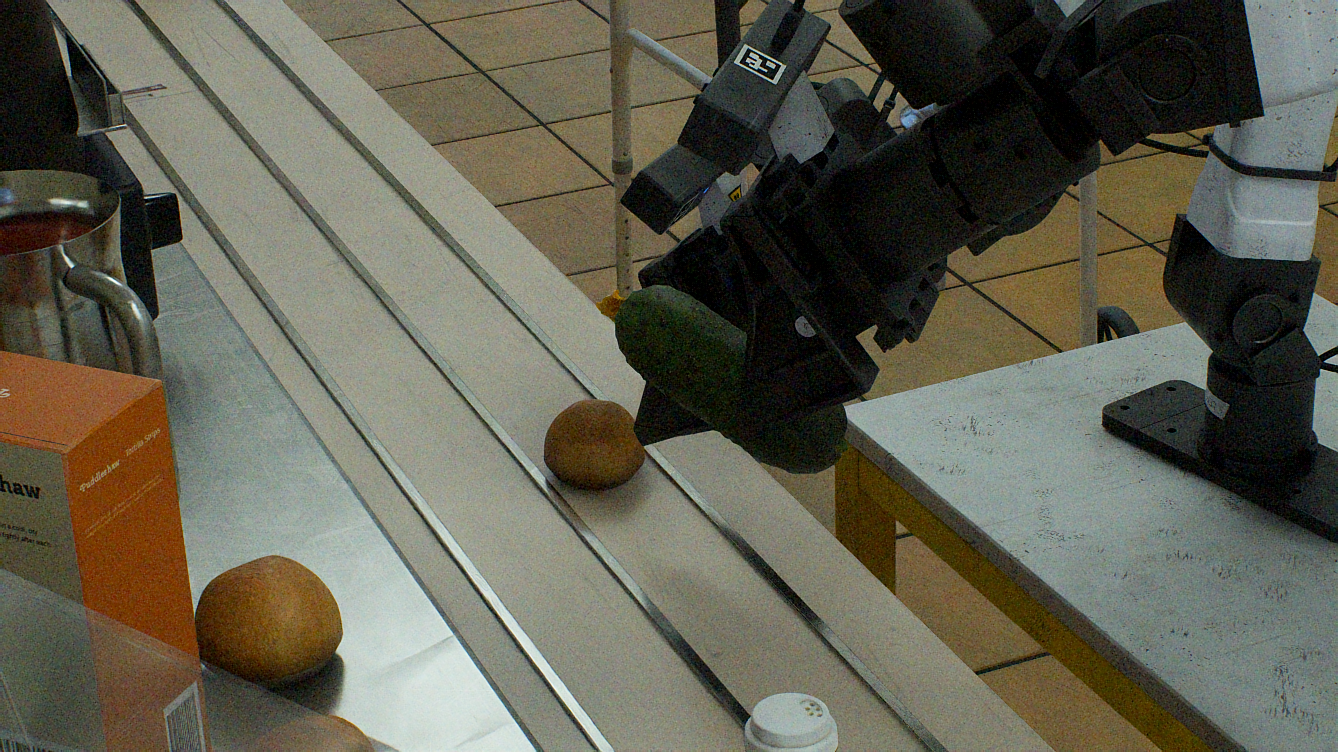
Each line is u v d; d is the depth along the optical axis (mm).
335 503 1469
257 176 2090
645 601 1478
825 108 1422
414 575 1396
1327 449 1576
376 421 1696
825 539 1538
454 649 1327
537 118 4598
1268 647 1401
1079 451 1607
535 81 4764
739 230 1148
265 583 1291
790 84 1157
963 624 3045
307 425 1558
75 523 1068
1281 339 1496
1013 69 1111
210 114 2222
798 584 1493
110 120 1619
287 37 2396
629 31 3438
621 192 3592
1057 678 2936
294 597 1293
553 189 4295
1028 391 1683
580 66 4828
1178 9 1080
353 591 1382
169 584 1137
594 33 4993
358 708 1281
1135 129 1097
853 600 1475
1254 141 1464
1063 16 1142
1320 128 1468
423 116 4622
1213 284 1486
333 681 1304
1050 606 1468
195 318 1699
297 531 1442
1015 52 1116
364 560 1411
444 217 1999
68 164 1588
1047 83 1125
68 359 1363
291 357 1787
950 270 3950
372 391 1736
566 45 4937
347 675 1309
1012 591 1508
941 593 3109
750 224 1145
